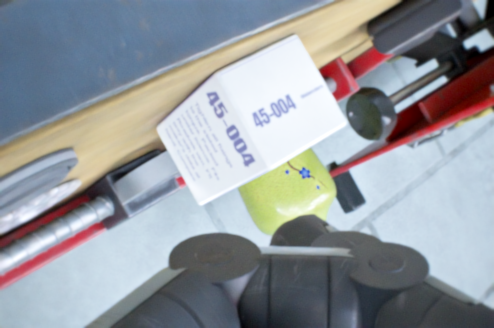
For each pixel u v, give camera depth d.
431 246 1.099
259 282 0.166
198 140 0.355
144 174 0.450
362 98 0.749
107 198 0.502
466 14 0.864
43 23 0.244
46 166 0.273
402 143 0.771
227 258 0.170
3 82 0.230
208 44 0.278
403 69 1.187
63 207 0.517
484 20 0.950
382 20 0.468
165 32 0.270
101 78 0.250
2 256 0.448
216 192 0.365
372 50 0.640
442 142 1.184
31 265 0.490
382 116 0.738
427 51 0.843
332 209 1.017
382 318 0.160
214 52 0.286
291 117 0.322
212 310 0.157
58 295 0.778
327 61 0.641
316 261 0.168
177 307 0.153
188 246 0.176
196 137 0.355
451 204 1.151
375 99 0.738
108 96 0.252
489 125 1.268
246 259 0.170
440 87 0.877
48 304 0.769
